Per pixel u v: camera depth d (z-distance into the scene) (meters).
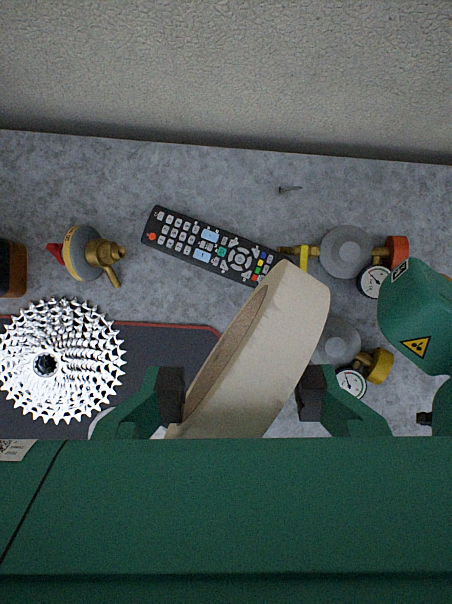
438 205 0.488
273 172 0.476
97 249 0.413
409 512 0.095
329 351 0.443
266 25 0.297
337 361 0.450
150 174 0.467
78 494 0.100
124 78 0.378
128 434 0.127
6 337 0.452
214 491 0.100
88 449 0.113
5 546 0.089
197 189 0.470
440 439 0.115
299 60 0.336
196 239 0.448
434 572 0.084
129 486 0.102
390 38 0.304
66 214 0.461
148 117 0.455
